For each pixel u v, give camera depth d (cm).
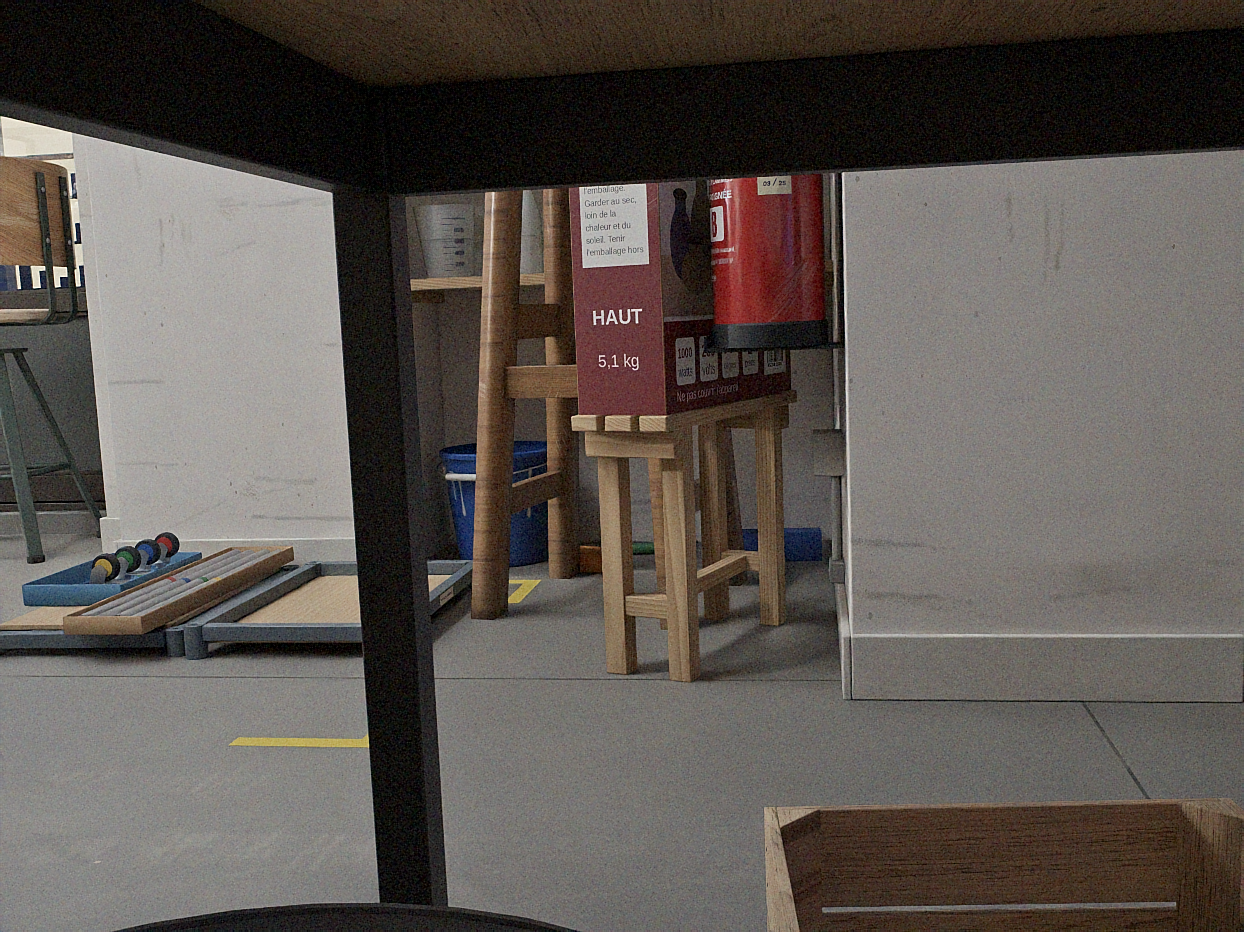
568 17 65.5
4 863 127.7
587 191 172.3
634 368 172.3
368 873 122.0
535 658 196.1
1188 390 158.7
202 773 151.3
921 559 166.5
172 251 258.9
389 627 87.0
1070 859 80.7
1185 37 75.2
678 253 172.9
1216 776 137.7
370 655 87.4
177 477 265.2
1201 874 79.3
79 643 207.8
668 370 171.1
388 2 60.9
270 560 248.4
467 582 237.2
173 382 262.6
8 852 130.4
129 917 114.8
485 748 156.1
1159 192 156.2
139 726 170.2
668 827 130.0
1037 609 165.0
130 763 155.8
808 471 283.0
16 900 119.2
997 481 163.7
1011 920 81.4
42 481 339.0
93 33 50.6
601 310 173.6
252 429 261.3
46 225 298.2
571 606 230.0
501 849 126.3
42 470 308.7
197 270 258.6
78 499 338.1
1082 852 80.6
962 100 77.6
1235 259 155.8
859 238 162.3
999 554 164.9
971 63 77.3
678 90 80.1
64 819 138.7
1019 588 165.0
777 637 202.8
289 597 233.6
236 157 63.1
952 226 160.4
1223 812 77.9
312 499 261.3
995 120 77.5
